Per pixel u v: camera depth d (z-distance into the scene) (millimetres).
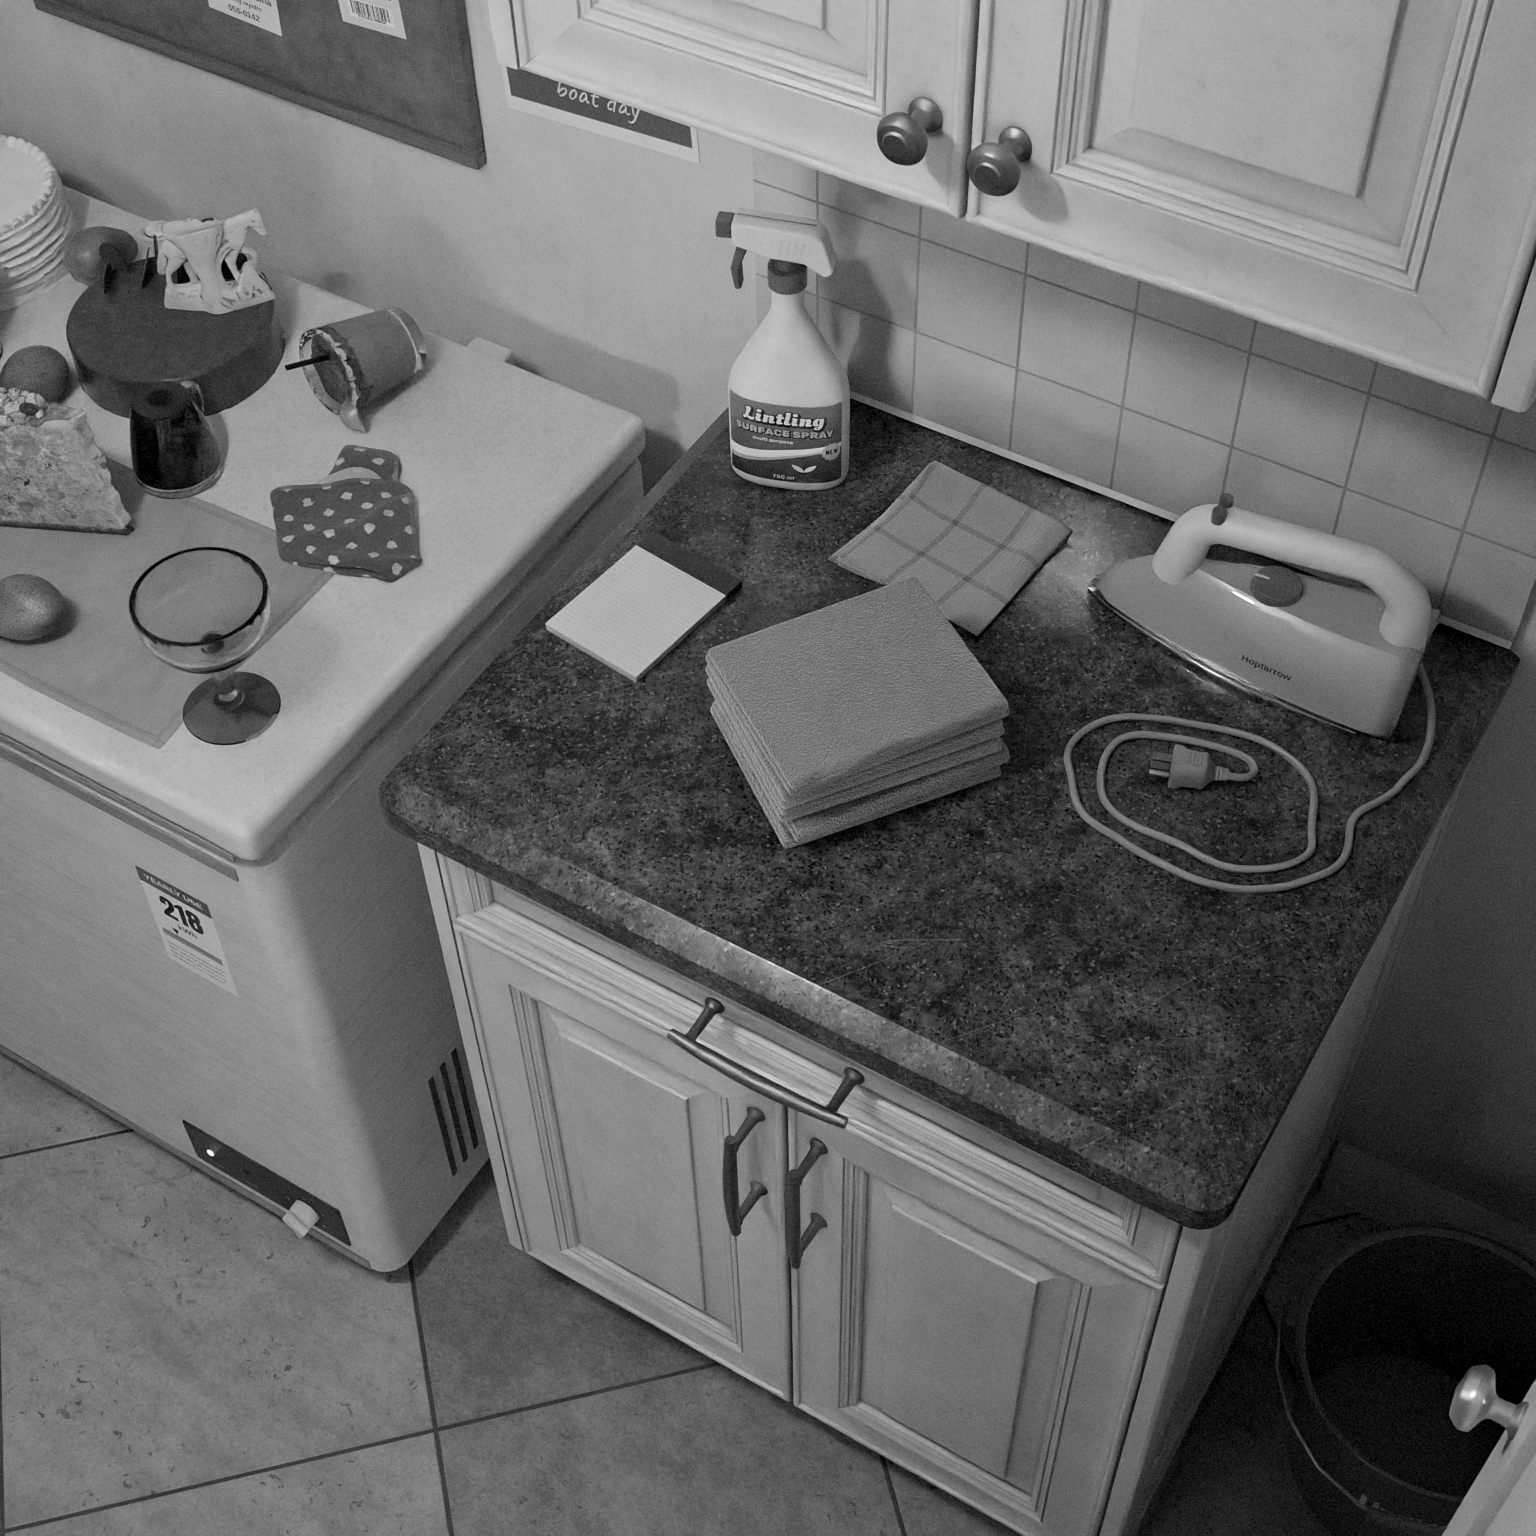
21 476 1973
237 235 2095
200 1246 2496
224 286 2128
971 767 1702
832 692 1677
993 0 1238
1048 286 1811
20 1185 2551
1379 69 1140
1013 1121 1552
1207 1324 1934
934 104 1312
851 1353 2088
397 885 2050
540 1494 2304
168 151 2347
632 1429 2347
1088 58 1235
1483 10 1088
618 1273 2279
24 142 2274
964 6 1247
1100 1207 1658
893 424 2005
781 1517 2283
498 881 1725
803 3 1311
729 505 1941
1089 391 1866
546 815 1720
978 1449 2078
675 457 2242
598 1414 2359
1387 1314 2307
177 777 1831
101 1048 2395
